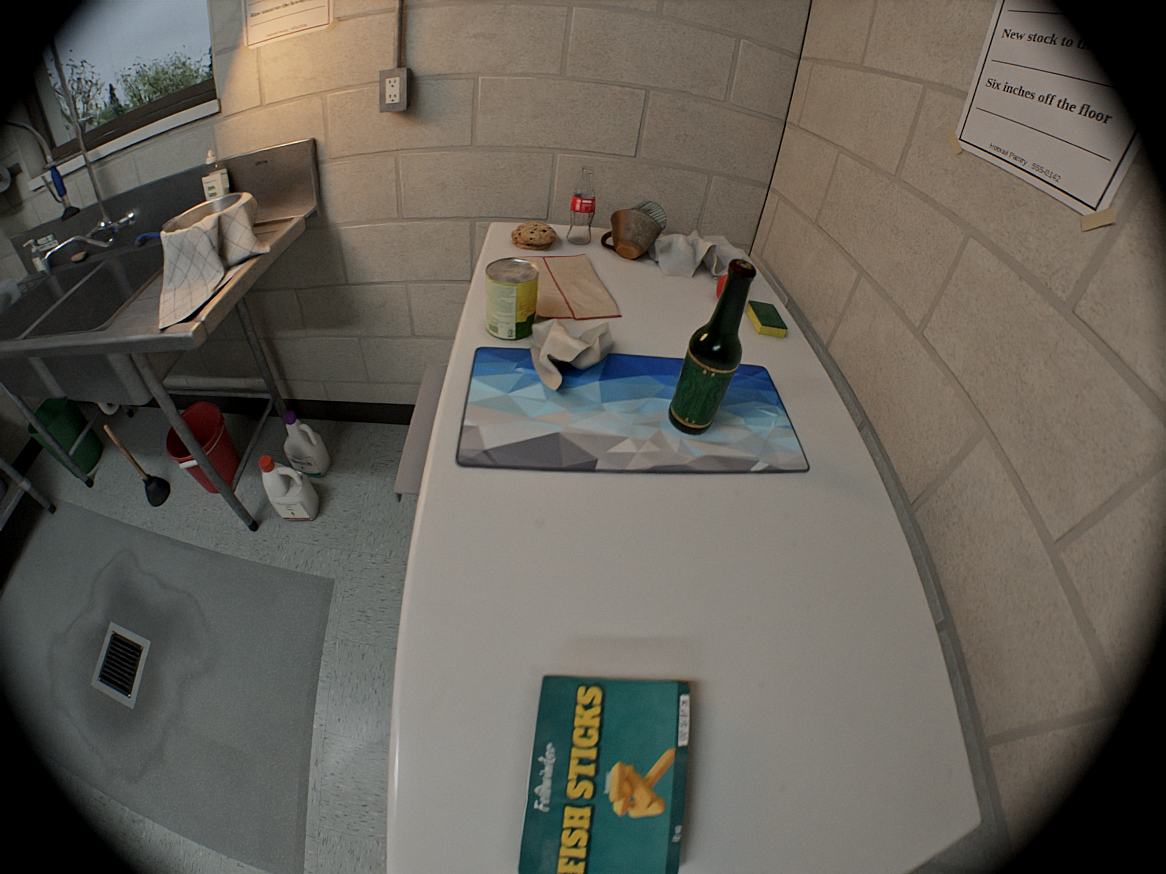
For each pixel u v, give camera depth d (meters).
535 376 0.601
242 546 1.165
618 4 0.669
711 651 0.362
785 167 0.909
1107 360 0.200
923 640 0.348
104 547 0.963
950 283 0.452
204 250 0.658
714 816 0.240
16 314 0.649
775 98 0.817
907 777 0.233
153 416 1.468
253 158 0.822
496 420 0.540
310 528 1.273
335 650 1.008
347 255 1.127
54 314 0.617
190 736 0.660
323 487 1.393
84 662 0.648
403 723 0.288
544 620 0.378
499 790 0.256
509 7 0.670
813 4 0.589
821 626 0.376
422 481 0.476
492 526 0.443
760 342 0.726
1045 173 0.238
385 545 1.282
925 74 0.380
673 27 0.706
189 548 1.095
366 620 1.097
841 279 0.750
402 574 1.223
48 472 1.075
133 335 0.545
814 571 0.425
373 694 0.941
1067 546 0.236
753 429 0.570
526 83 0.823
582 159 0.979
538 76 0.812
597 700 0.294
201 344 0.592
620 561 0.428
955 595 0.403
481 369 0.601
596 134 0.928
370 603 1.137
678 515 0.472
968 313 0.421
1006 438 0.354
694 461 0.523
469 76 0.799
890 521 0.476
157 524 1.117
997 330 0.368
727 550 0.443
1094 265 0.203
